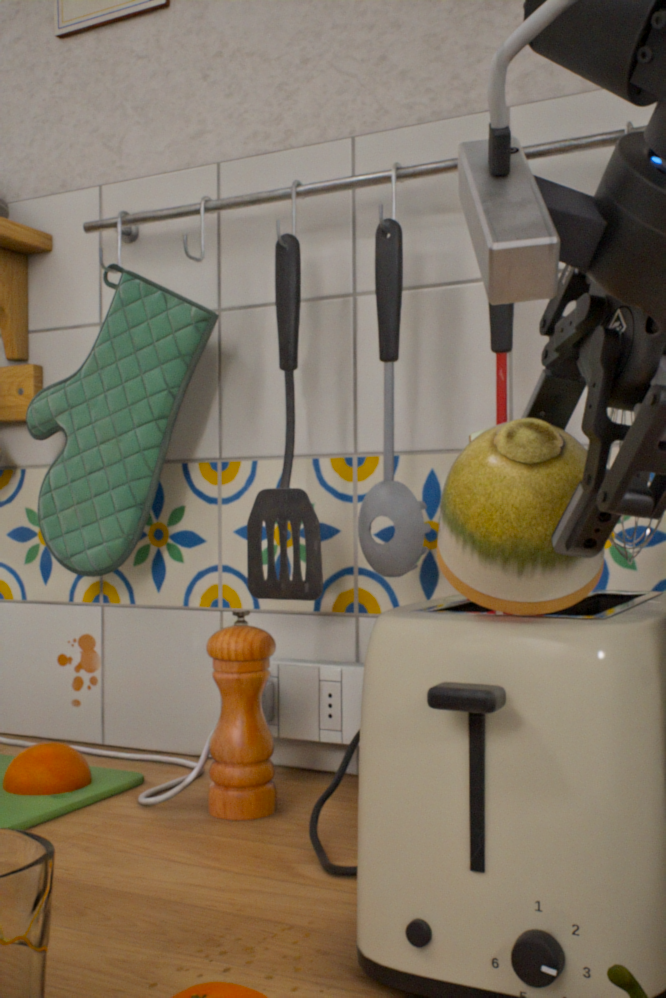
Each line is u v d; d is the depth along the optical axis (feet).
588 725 1.559
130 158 3.582
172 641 3.446
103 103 3.638
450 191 3.013
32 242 3.599
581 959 1.545
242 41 3.379
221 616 3.360
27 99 3.798
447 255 3.016
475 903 1.613
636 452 1.286
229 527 3.342
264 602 3.281
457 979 1.623
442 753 1.647
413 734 1.673
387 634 1.740
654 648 1.643
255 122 3.354
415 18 3.103
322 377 3.199
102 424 3.302
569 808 1.558
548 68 2.917
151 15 3.546
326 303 3.194
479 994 1.606
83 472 3.334
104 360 3.302
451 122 3.013
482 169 1.323
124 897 2.150
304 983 1.748
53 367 3.690
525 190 1.268
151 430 3.221
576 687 1.569
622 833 1.553
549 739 1.573
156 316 3.212
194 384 3.414
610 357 1.377
